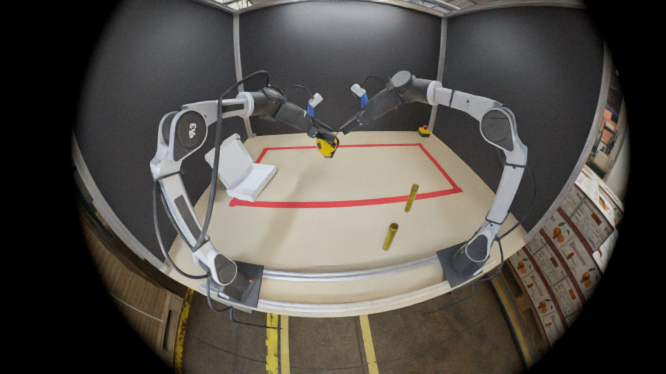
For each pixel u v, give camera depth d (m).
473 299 0.656
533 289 0.362
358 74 0.988
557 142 0.270
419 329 0.575
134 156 0.206
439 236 0.463
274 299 0.285
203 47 0.480
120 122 0.139
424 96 0.333
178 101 0.406
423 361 0.364
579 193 0.253
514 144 0.176
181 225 0.151
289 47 0.844
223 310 0.176
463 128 0.858
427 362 0.351
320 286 0.336
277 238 0.455
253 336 0.469
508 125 0.179
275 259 0.390
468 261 0.291
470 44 0.649
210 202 0.144
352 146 1.000
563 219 0.336
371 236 0.483
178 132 0.138
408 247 0.440
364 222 0.532
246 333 0.471
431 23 0.810
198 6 0.328
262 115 0.384
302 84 0.983
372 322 0.660
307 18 0.759
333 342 0.537
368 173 0.772
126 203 0.152
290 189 0.661
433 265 0.376
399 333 0.574
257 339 0.459
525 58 0.342
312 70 0.943
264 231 0.471
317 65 0.930
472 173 0.764
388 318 0.676
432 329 0.554
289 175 0.742
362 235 0.487
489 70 0.573
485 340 0.337
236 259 0.360
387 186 0.694
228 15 0.579
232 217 0.497
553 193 0.280
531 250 0.516
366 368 0.377
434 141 1.100
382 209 0.582
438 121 1.128
